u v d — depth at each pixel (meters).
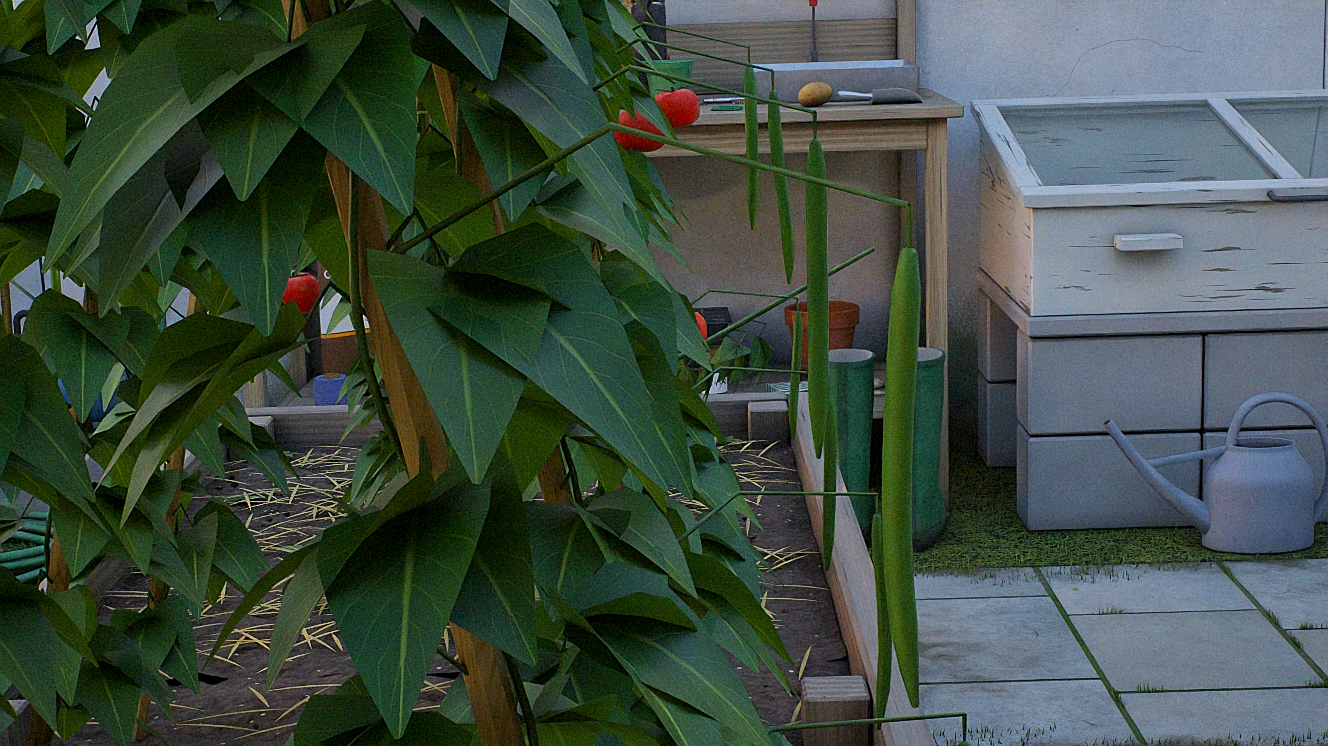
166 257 1.438
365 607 0.675
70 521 1.480
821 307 0.987
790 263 1.367
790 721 1.971
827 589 2.335
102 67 1.549
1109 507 4.271
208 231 0.647
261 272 0.639
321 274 4.692
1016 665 3.490
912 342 0.605
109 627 1.578
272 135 0.643
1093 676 3.428
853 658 2.073
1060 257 4.176
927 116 4.273
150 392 0.769
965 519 4.398
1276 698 3.300
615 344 0.690
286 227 0.645
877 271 4.958
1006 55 4.864
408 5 0.754
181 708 2.047
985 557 4.118
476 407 0.661
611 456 1.207
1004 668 3.477
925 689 3.389
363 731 0.728
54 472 1.090
